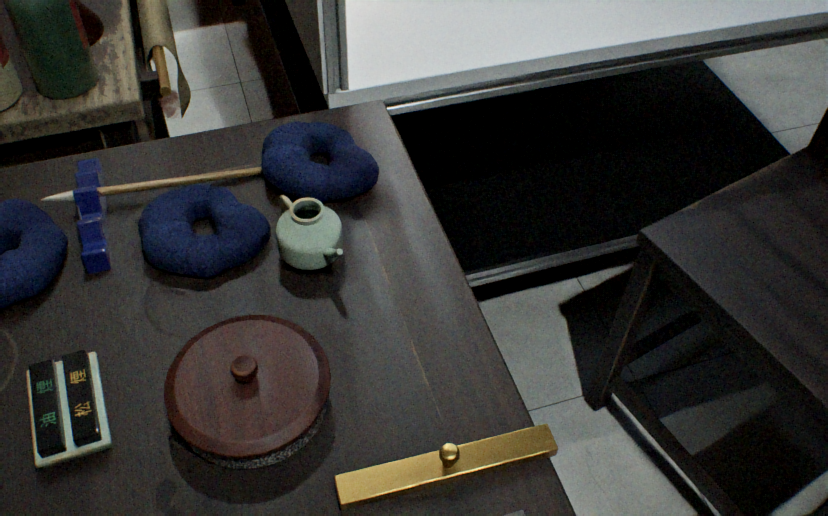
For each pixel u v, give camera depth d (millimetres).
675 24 1195
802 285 1123
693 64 1937
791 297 1107
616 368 1429
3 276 667
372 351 667
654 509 1411
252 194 786
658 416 1539
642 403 1422
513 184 1627
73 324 674
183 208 730
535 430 609
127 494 575
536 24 1179
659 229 1187
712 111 1815
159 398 629
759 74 2316
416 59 1108
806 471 1468
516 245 1515
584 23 1186
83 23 937
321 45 990
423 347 671
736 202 1232
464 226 1544
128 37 961
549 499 584
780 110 2204
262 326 634
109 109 879
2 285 665
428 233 759
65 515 562
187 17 2411
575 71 1190
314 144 810
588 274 1776
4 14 989
